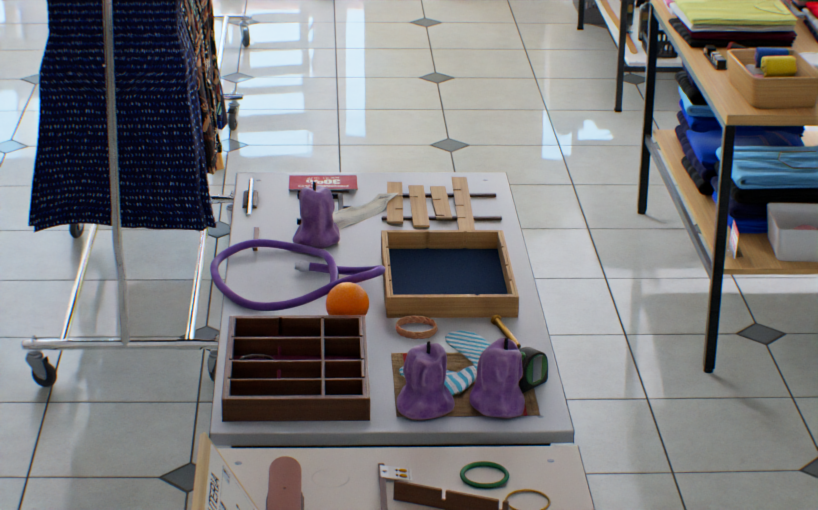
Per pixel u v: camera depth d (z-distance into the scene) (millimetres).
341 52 7907
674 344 5391
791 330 5492
